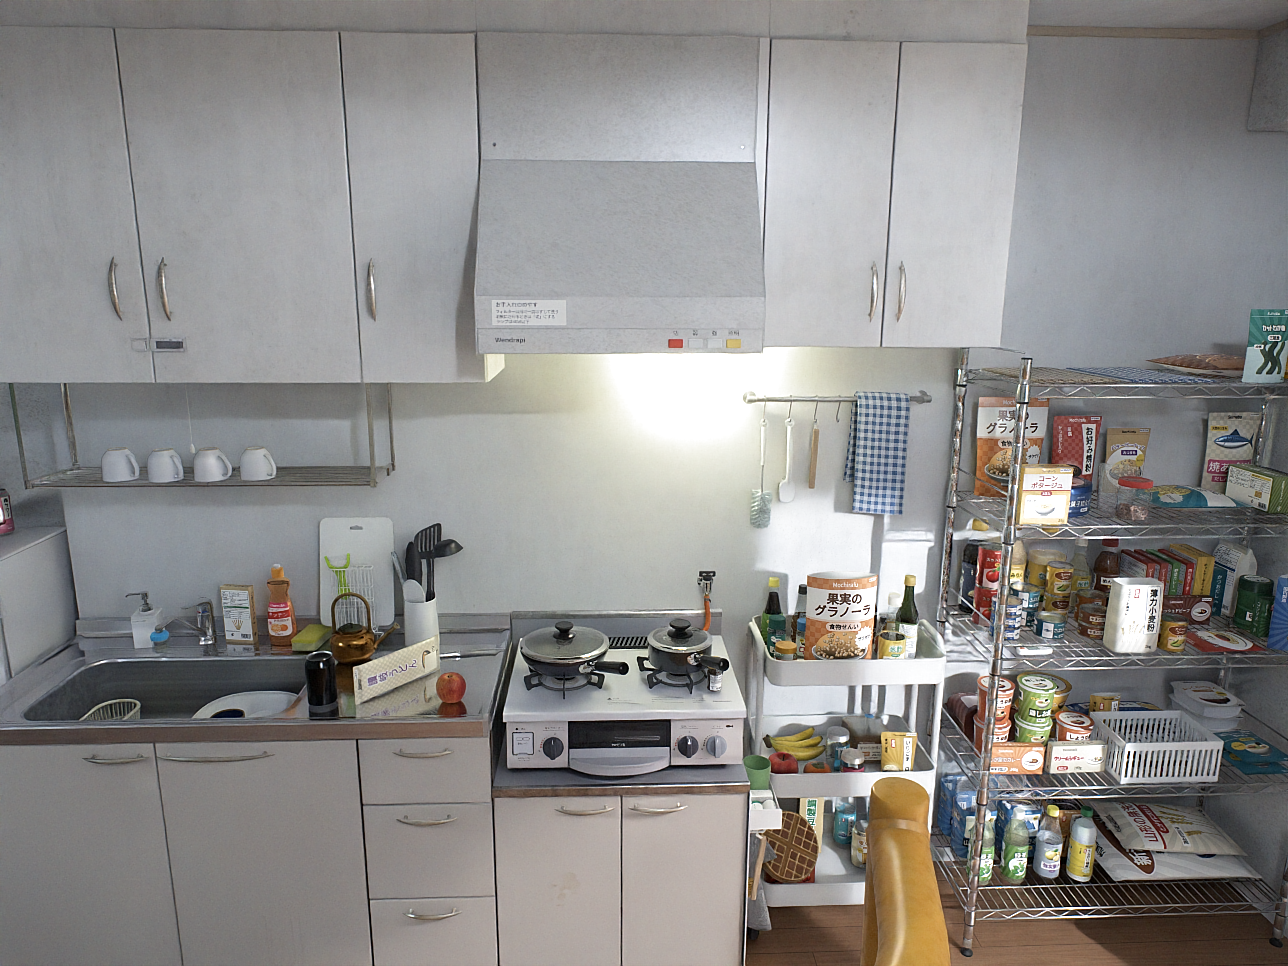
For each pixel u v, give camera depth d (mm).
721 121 1884
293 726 1957
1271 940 2411
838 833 2585
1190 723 2391
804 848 2360
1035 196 2311
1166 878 2425
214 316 1928
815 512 2477
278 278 1916
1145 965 2330
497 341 1790
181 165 1856
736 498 2457
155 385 2316
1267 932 2451
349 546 2412
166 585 2438
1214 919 2501
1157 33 2224
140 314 1920
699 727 2045
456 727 1976
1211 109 2283
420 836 2049
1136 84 2260
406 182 1884
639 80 1858
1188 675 2644
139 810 2002
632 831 2072
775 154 1906
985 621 2366
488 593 2486
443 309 1947
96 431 2336
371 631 2275
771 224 1938
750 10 1858
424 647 2174
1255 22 2173
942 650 2279
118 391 2315
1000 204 1951
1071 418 2390
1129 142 2292
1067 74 2247
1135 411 2454
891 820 1194
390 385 2325
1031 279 2359
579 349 1802
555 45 1836
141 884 2044
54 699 2124
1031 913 2521
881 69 1877
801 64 1868
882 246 1960
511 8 1836
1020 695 2373
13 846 2008
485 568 2469
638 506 2449
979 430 2367
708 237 1837
